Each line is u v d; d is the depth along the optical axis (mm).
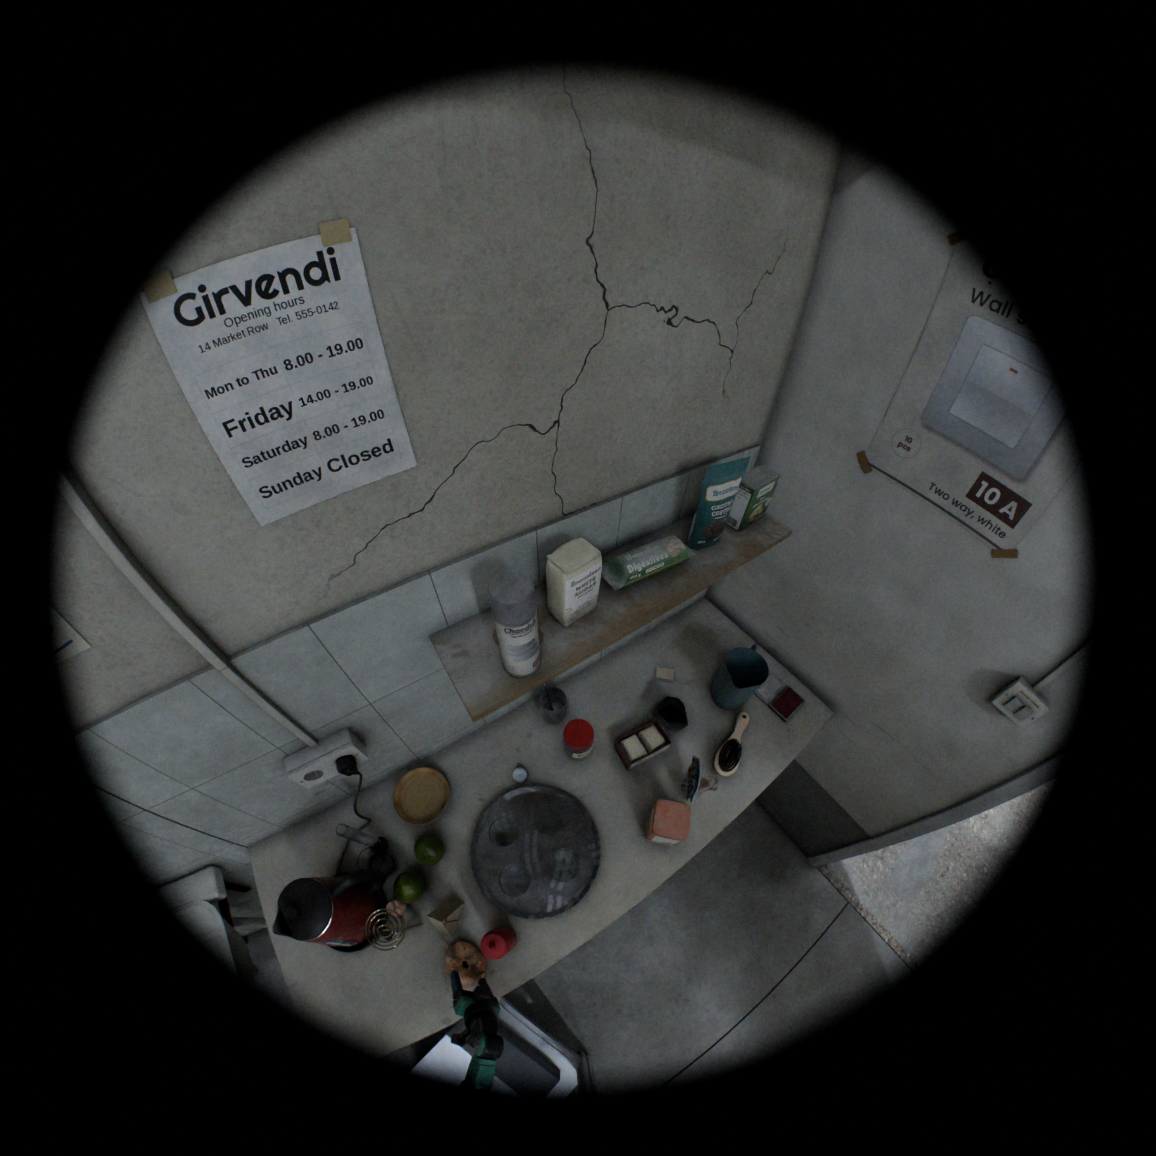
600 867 808
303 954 620
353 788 874
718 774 960
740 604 1288
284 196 239
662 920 1312
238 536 407
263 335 305
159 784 507
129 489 299
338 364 366
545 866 806
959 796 786
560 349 506
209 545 390
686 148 387
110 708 395
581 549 647
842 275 627
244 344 299
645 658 1215
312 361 348
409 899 698
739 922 1288
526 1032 937
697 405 739
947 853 1359
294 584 491
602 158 356
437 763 970
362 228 295
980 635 665
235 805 658
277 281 283
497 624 552
